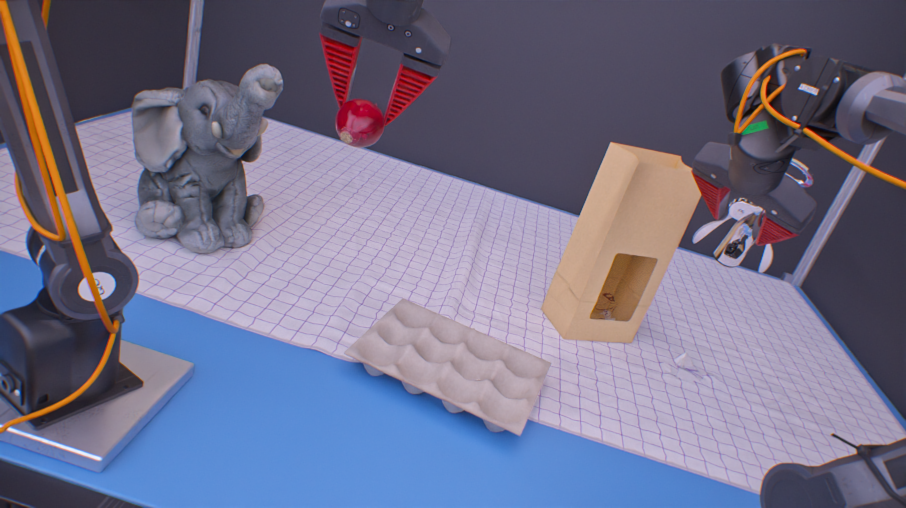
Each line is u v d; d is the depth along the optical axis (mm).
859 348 1160
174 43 1380
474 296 969
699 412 851
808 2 1235
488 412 714
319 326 789
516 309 970
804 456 826
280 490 556
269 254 914
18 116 433
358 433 644
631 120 1366
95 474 521
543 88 1368
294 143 1370
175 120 818
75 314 509
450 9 1336
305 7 1378
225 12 1408
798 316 1265
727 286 1308
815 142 582
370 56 1397
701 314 1144
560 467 681
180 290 779
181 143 819
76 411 547
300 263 917
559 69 1348
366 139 741
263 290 828
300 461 591
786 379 1007
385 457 625
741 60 628
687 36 1288
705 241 1441
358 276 925
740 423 855
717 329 1105
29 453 522
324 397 678
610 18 1297
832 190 1359
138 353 637
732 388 933
